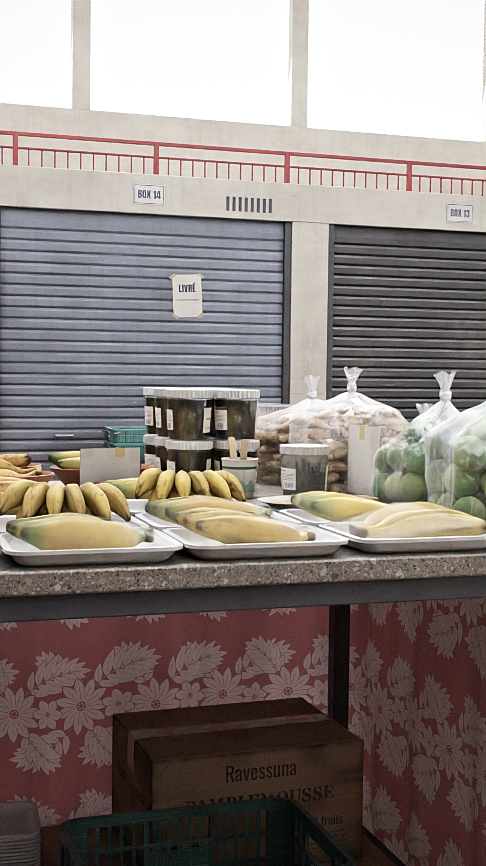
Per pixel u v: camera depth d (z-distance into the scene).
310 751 2.093
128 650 2.349
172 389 2.079
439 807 2.127
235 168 16.111
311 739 2.123
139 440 7.969
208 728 2.178
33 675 2.274
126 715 2.257
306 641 2.458
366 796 2.471
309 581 1.358
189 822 1.917
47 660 2.281
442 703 2.101
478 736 1.972
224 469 1.999
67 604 1.314
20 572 1.256
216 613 2.391
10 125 15.159
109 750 2.353
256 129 16.173
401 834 2.303
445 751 2.100
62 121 15.359
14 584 1.254
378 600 1.431
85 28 15.386
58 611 1.311
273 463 2.245
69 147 15.405
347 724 2.419
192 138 15.904
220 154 16.035
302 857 1.904
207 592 1.363
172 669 2.375
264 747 2.075
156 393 2.168
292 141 16.341
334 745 2.109
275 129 16.257
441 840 2.128
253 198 8.290
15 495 1.470
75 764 2.312
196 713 2.276
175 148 15.839
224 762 2.038
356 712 2.481
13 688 2.266
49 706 2.286
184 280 8.220
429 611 2.139
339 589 1.414
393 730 2.316
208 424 2.095
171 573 1.306
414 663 2.206
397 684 2.294
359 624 2.463
